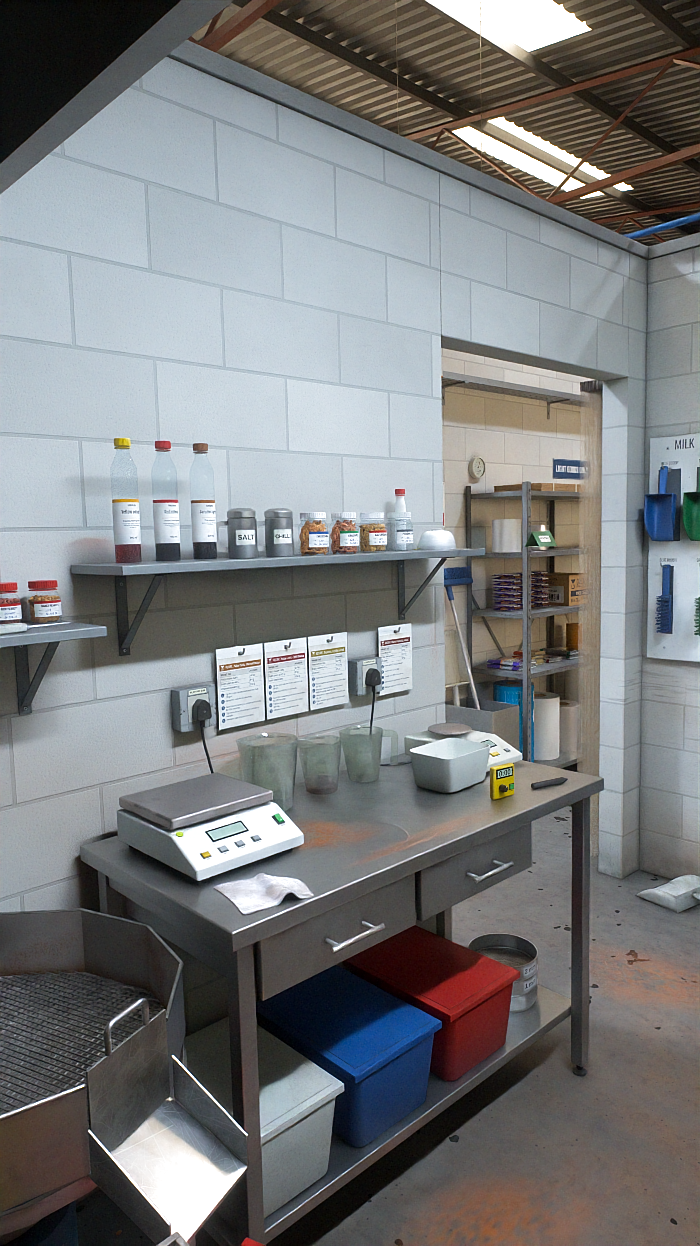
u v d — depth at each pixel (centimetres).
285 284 222.5
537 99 934.0
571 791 220.3
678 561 351.5
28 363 177.1
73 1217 141.3
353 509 244.8
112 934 164.0
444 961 226.4
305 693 233.9
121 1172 111.3
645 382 357.9
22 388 176.6
